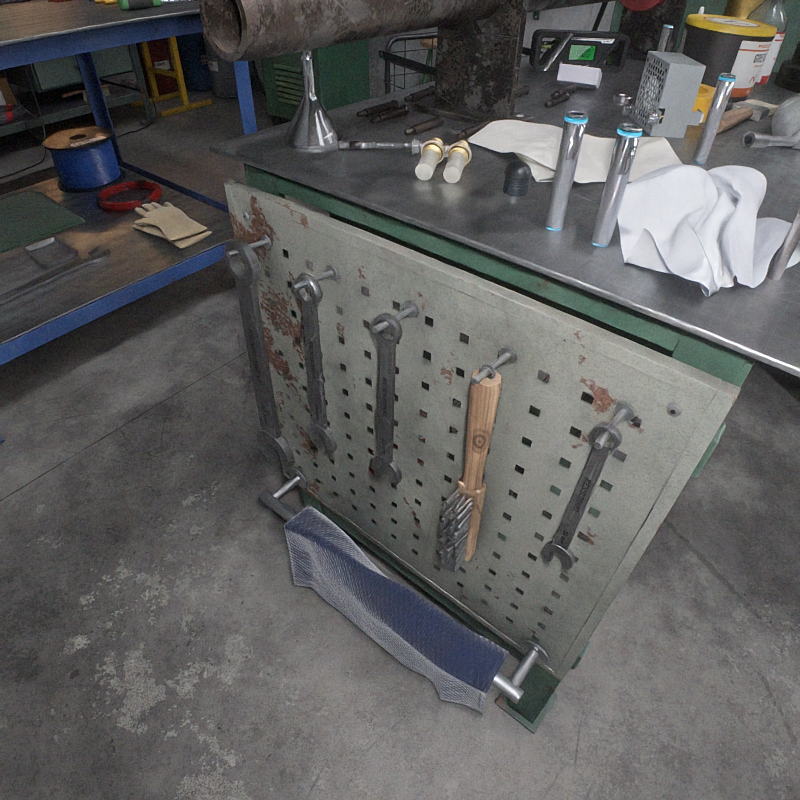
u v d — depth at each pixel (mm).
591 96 746
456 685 683
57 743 850
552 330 393
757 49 699
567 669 638
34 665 942
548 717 902
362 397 613
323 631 1009
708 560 1126
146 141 3060
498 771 842
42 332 1299
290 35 387
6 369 1549
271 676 946
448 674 654
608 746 868
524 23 557
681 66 564
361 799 811
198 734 872
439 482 603
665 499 407
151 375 1538
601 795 815
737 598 1062
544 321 394
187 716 892
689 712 905
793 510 1221
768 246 381
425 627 670
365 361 572
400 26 471
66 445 1336
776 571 1105
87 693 912
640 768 843
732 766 841
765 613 1037
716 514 1213
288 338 652
